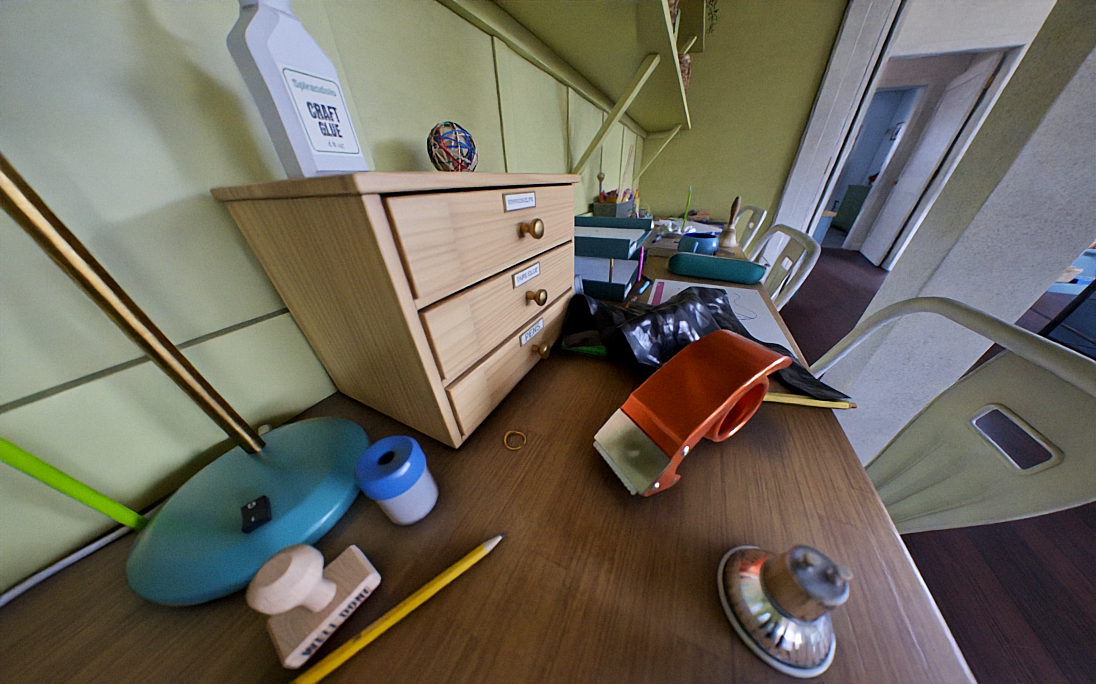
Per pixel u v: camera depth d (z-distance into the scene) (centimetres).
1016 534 77.4
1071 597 64.4
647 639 13.6
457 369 20.9
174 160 18.6
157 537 15.7
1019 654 56.9
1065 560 71.1
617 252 47.3
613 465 19.9
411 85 32.7
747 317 45.2
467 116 41.4
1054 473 20.1
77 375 16.8
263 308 25.0
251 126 21.6
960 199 42.7
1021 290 41.6
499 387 27.0
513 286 25.1
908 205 296.0
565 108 67.8
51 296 15.5
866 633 13.3
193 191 19.7
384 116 30.8
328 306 20.3
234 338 22.3
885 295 55.4
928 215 48.5
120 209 17.0
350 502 19.6
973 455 25.8
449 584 15.7
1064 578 67.7
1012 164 36.0
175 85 17.8
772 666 12.5
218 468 19.7
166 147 18.1
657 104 95.6
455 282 18.8
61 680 12.1
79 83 14.8
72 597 14.9
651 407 19.7
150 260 18.6
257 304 24.5
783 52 116.2
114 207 16.8
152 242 18.5
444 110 37.6
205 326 21.8
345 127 20.0
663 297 53.4
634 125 124.5
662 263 74.8
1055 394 22.0
